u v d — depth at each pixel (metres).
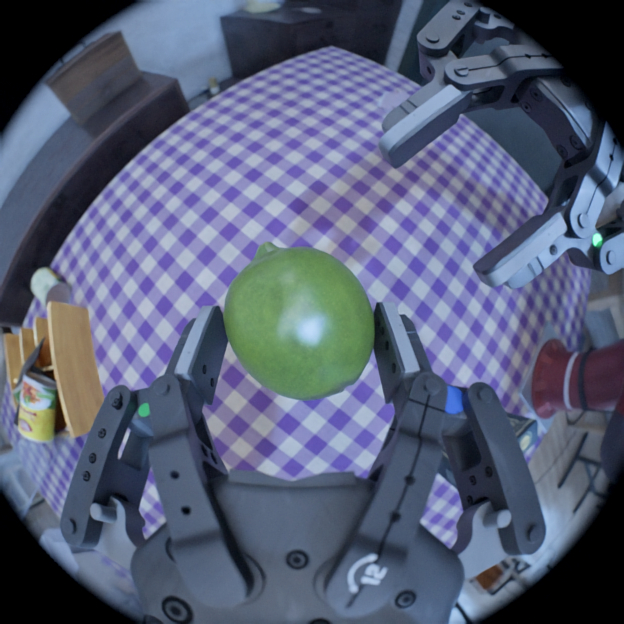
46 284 0.309
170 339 0.380
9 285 0.324
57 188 0.340
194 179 0.422
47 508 0.815
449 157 0.462
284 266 0.083
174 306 0.388
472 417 0.057
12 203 0.324
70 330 0.310
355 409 0.379
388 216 0.427
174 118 0.505
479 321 0.409
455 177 0.453
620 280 0.414
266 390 0.377
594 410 0.216
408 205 0.433
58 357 0.264
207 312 0.094
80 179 0.391
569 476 1.072
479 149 0.479
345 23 0.503
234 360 0.381
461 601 0.851
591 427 0.863
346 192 0.429
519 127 0.909
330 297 0.080
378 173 0.440
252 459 0.360
